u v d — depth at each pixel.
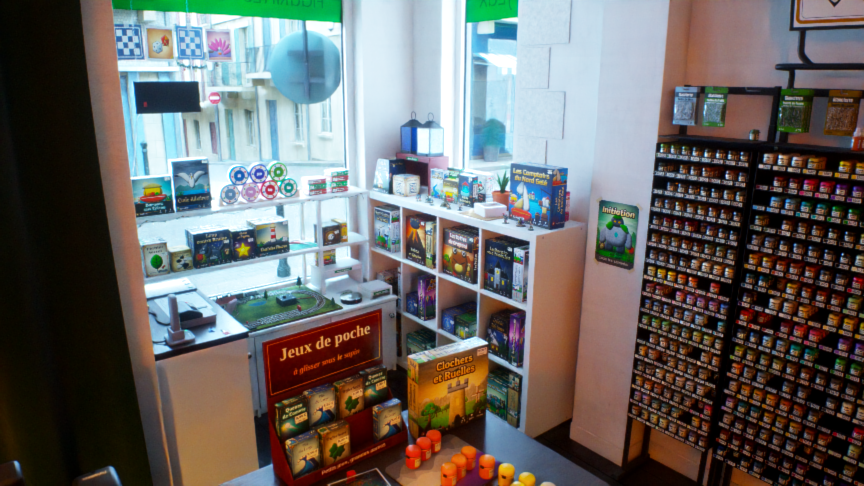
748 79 2.257
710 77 2.374
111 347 1.780
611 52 2.520
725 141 2.137
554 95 3.017
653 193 2.401
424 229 3.413
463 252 3.176
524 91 3.172
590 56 2.814
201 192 3.116
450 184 3.413
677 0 2.306
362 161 3.849
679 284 2.372
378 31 3.687
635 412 2.654
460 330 3.300
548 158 3.124
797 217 2.062
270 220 3.429
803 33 1.874
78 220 1.677
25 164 1.600
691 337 2.416
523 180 2.902
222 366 2.158
